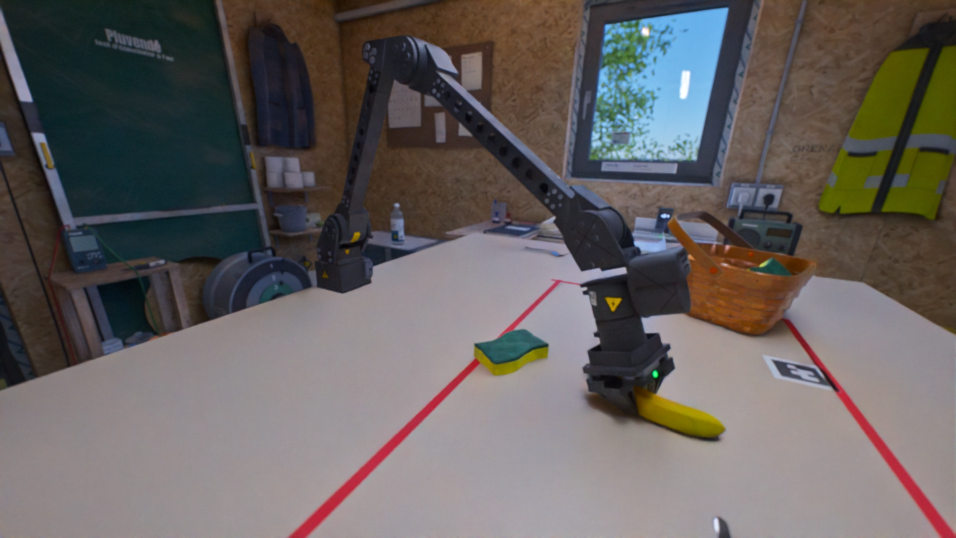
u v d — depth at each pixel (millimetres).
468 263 1104
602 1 1931
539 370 539
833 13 1481
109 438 385
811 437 419
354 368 529
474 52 2221
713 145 1849
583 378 522
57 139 1498
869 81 1481
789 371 557
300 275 2175
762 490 347
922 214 1464
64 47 1490
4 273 1483
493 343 563
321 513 311
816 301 870
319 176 2745
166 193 1839
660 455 386
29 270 1542
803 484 356
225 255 2116
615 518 315
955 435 430
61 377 486
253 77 2100
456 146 2447
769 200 1656
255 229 2259
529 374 528
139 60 1704
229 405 442
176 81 1836
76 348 1535
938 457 395
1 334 1566
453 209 2606
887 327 733
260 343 591
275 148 2404
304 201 2666
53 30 1460
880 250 1595
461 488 339
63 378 484
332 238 776
